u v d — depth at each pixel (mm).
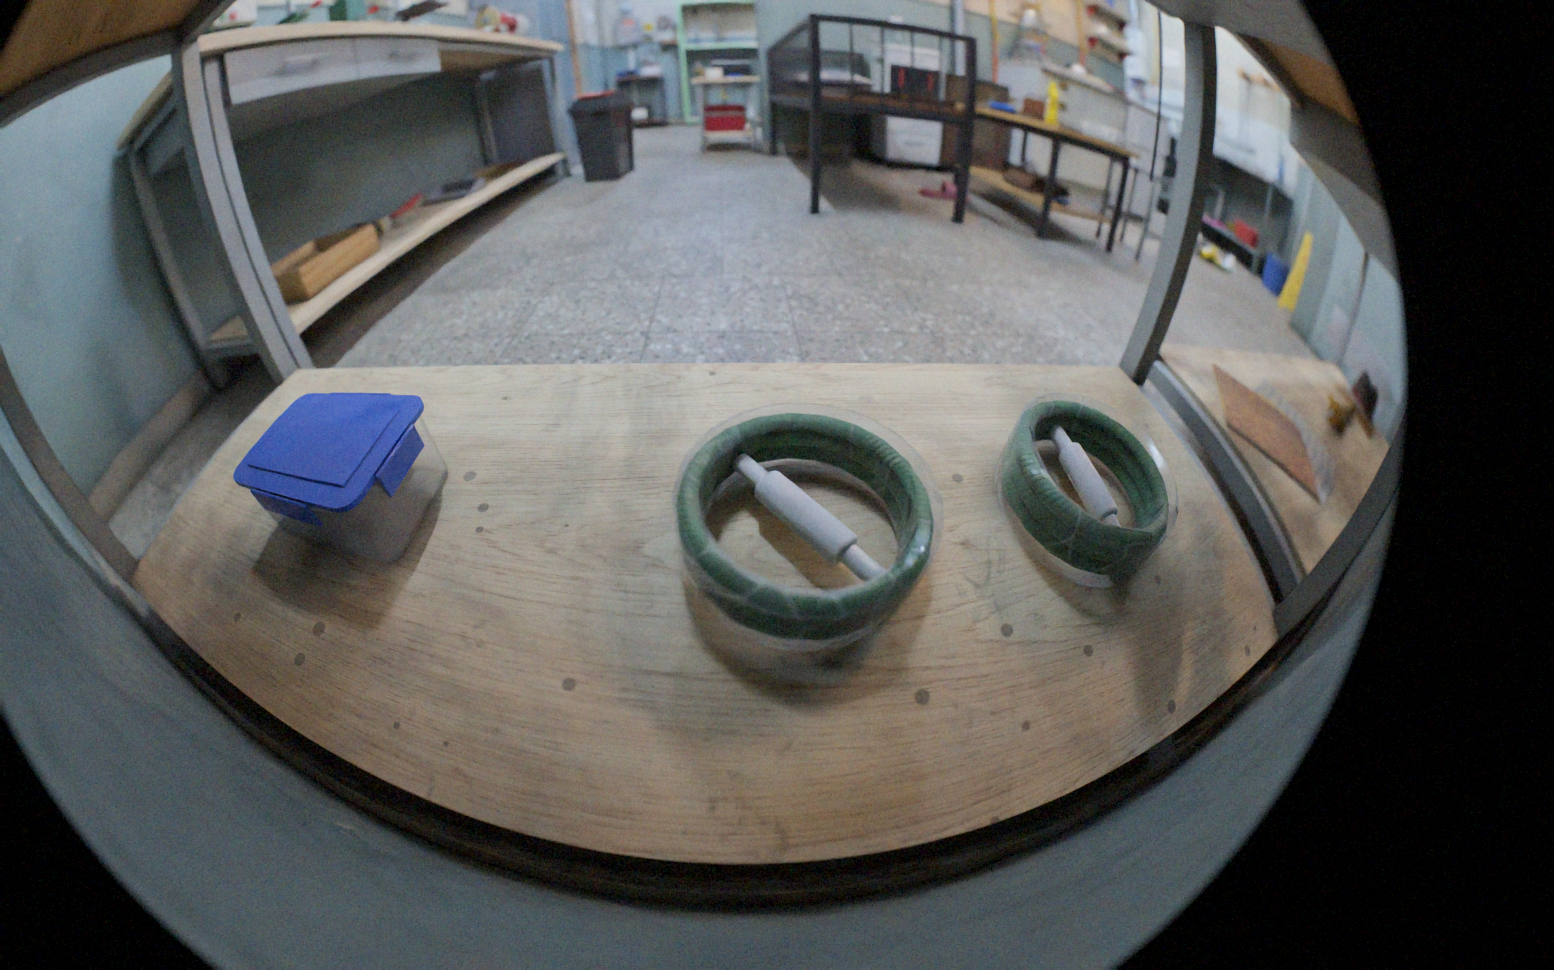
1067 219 1667
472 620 289
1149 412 366
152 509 547
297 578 308
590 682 252
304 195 1254
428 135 1971
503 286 1220
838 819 161
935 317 898
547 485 399
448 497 392
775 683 241
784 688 238
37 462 133
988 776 154
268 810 86
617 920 116
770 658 256
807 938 86
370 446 322
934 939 51
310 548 337
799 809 171
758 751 206
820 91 1285
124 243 553
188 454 703
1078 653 196
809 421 361
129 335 612
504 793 186
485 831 249
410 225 1421
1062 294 972
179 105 307
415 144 1879
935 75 1983
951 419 417
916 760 179
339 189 1434
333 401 385
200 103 335
